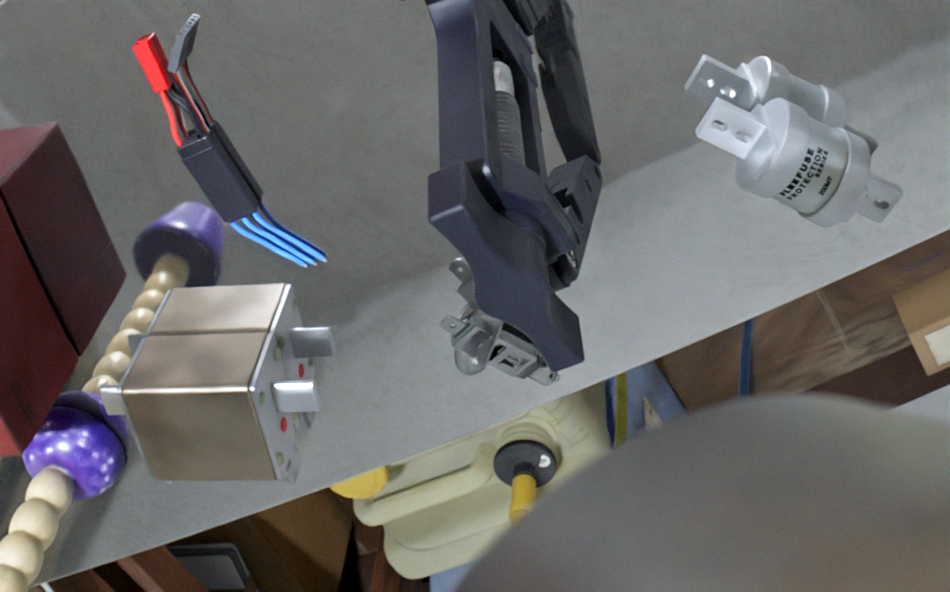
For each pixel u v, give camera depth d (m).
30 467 0.382
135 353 0.363
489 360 0.347
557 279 0.248
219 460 0.353
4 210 0.353
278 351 0.365
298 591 1.445
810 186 0.296
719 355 1.468
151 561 1.062
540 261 0.222
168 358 0.357
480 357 0.339
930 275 1.393
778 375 1.475
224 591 1.409
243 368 0.348
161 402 0.345
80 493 0.384
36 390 0.348
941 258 1.381
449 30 0.268
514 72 0.290
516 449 1.058
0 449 0.332
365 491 1.068
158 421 0.348
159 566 1.068
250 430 0.346
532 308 0.222
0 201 0.351
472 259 0.213
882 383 1.409
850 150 0.298
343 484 1.067
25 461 0.384
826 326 1.436
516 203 0.229
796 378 1.475
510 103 0.265
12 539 0.344
